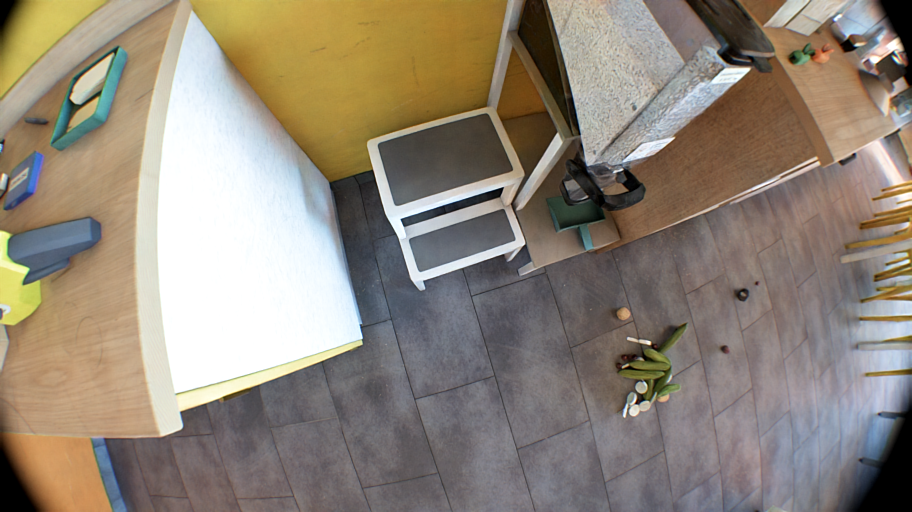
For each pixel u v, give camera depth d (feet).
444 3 1.749
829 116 0.924
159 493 2.764
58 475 1.807
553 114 1.804
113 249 0.711
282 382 3.318
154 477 2.825
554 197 3.160
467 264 2.971
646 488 2.993
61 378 0.591
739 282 3.662
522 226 3.091
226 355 1.055
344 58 1.967
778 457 2.933
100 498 2.275
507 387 3.364
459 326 3.527
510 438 3.216
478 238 3.013
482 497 3.029
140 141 0.805
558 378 3.386
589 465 3.112
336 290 2.815
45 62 0.780
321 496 2.979
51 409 0.554
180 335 0.837
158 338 0.718
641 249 3.766
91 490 2.202
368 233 3.769
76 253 0.655
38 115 0.880
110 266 0.697
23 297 0.559
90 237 0.666
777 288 3.635
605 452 3.148
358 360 3.414
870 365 3.173
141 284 0.706
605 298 3.613
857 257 3.313
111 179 0.770
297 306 1.893
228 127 1.485
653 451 3.123
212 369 0.943
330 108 2.429
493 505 3.001
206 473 2.939
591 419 3.259
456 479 3.088
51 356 0.605
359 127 2.823
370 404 3.294
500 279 3.659
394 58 2.123
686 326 3.316
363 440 3.186
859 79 1.087
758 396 3.229
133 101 0.852
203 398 0.848
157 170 0.866
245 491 2.923
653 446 3.141
